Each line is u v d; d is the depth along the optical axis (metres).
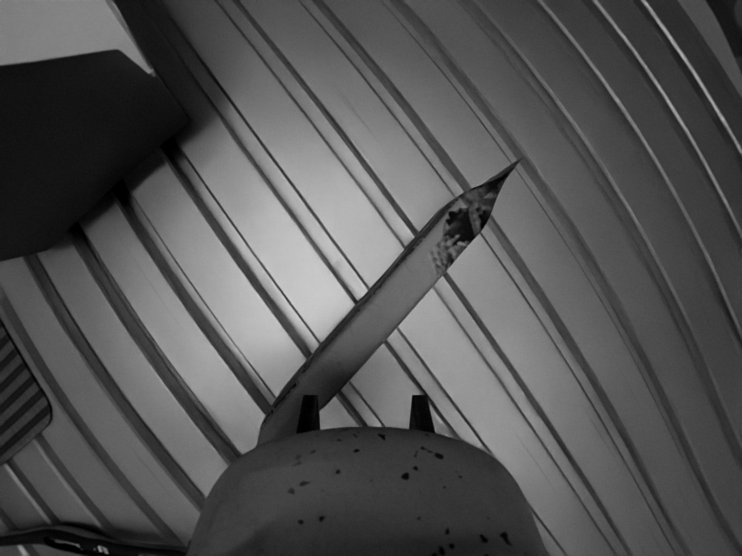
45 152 0.120
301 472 0.067
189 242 0.194
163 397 0.196
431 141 0.199
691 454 0.207
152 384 0.196
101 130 0.138
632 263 0.199
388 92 0.206
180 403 0.197
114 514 0.197
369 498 0.061
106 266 0.193
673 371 0.201
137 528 0.198
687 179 0.198
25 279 0.192
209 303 0.195
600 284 0.207
